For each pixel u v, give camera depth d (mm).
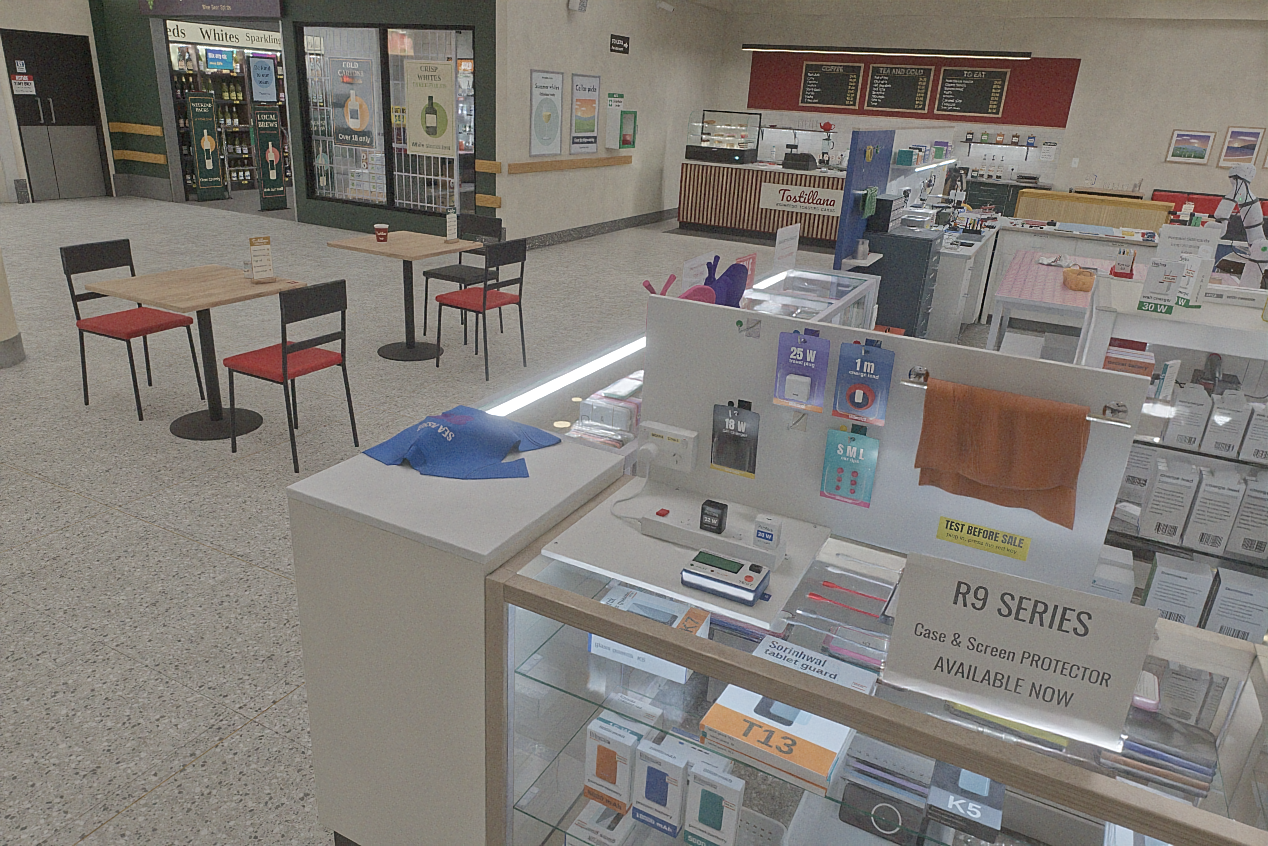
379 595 1560
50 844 1990
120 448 4069
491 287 5164
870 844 1559
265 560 3204
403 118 12881
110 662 2608
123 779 2183
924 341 1441
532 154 9369
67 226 9495
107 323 4350
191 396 4770
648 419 1741
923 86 12136
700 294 2311
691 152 11608
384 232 5417
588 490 1702
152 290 3963
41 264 7651
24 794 2121
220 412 4377
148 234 9315
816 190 10922
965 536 1506
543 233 9935
